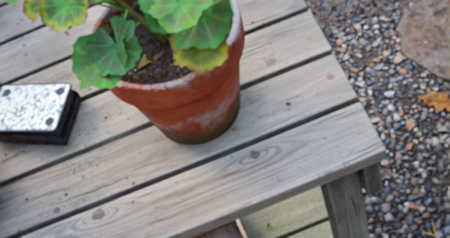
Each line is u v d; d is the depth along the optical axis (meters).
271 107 0.868
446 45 1.858
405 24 1.924
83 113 0.928
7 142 0.930
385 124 1.777
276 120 0.857
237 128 0.863
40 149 0.911
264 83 0.890
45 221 0.851
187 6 0.641
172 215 0.817
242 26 0.778
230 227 1.361
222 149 0.851
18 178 0.902
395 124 1.766
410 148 1.722
